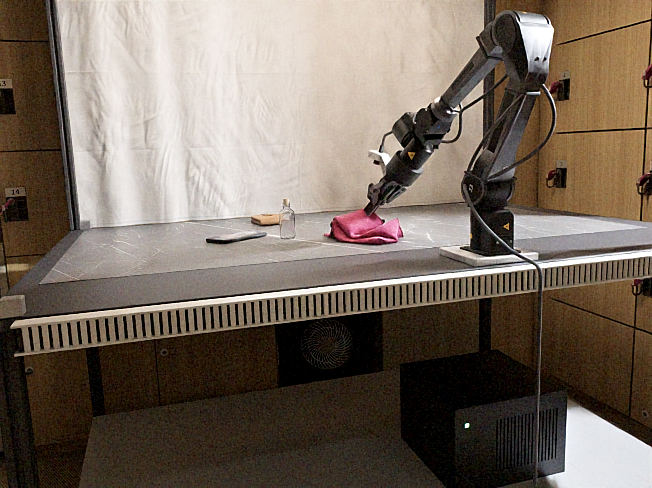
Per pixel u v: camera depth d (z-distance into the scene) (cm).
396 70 203.7
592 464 146.2
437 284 96.2
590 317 219.3
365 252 120.4
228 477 146.3
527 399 136.4
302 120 195.7
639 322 197.2
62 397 199.7
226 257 120.5
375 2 197.0
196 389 213.9
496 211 104.2
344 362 237.6
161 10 177.6
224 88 187.0
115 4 173.7
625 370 204.9
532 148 245.1
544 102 240.0
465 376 149.3
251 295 89.5
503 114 97.9
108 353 202.3
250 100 190.2
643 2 185.0
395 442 160.6
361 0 196.6
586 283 105.4
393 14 200.4
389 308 94.1
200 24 180.7
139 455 158.6
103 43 173.2
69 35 171.4
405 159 125.3
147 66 177.7
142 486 143.7
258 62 188.9
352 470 147.4
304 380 246.6
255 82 189.7
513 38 94.3
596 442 156.7
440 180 214.0
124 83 177.8
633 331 200.1
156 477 147.5
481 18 210.0
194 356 211.8
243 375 218.6
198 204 190.1
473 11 209.3
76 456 203.3
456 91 111.0
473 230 109.1
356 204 205.3
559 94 225.1
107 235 160.7
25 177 186.1
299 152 196.9
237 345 216.2
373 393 193.0
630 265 107.9
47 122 185.7
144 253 129.0
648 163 188.3
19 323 78.8
